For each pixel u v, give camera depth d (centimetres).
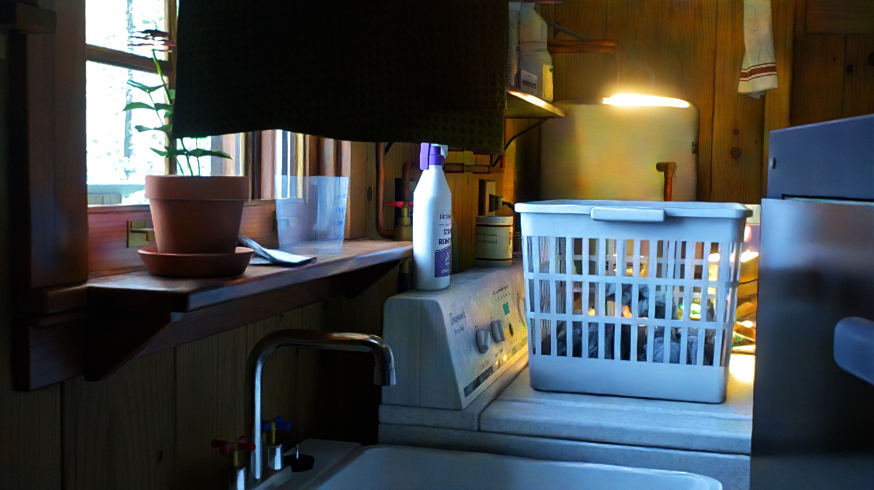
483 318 166.4
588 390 154.2
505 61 75.6
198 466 121.0
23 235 86.7
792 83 329.8
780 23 323.6
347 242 157.7
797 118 328.3
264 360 119.3
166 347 109.6
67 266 91.8
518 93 207.3
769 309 60.3
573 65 344.4
